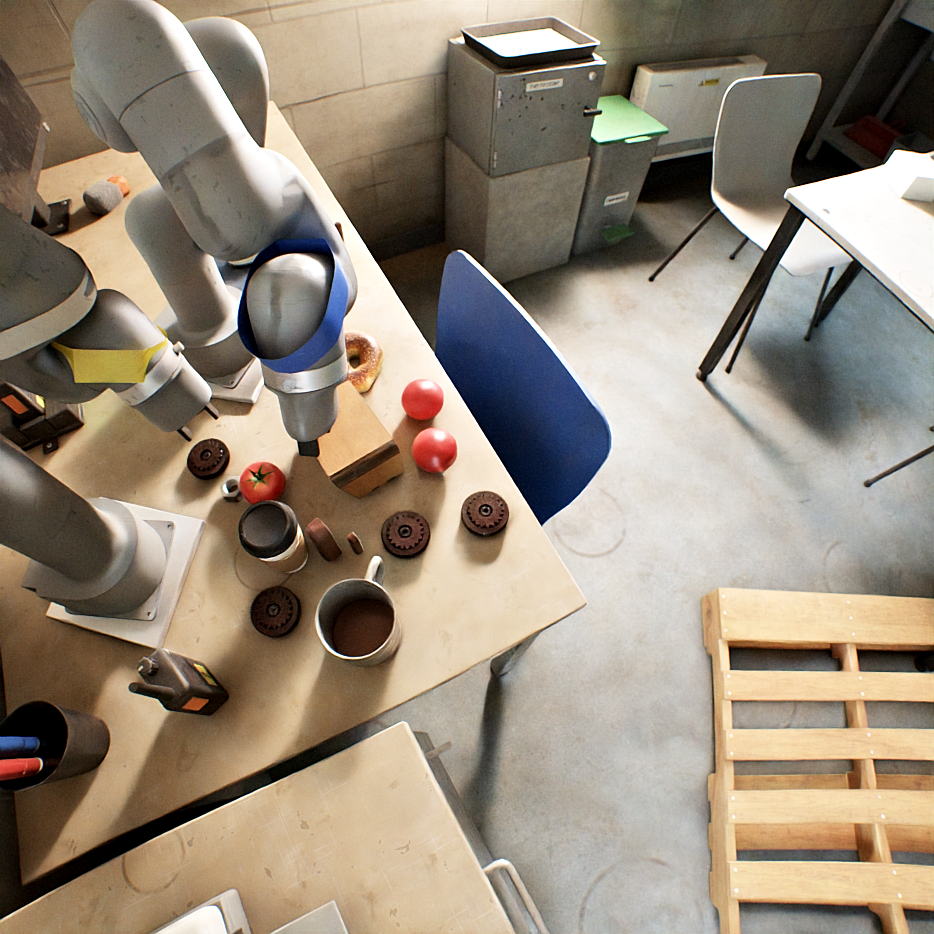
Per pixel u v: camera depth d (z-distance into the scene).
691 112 1.876
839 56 2.096
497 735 1.202
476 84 1.328
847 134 2.411
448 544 0.659
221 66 0.392
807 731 1.112
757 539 1.471
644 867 1.059
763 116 1.421
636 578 1.405
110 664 0.561
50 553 0.454
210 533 0.649
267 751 0.531
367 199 1.699
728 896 0.955
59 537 0.451
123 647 0.572
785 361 1.816
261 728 0.542
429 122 1.561
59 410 0.677
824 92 2.260
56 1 0.902
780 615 1.252
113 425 0.720
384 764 0.499
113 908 0.417
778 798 1.041
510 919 0.631
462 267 0.849
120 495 0.667
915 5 1.871
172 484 0.680
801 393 1.747
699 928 0.997
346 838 0.462
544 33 1.377
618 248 2.058
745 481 1.564
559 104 1.374
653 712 1.236
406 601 0.622
